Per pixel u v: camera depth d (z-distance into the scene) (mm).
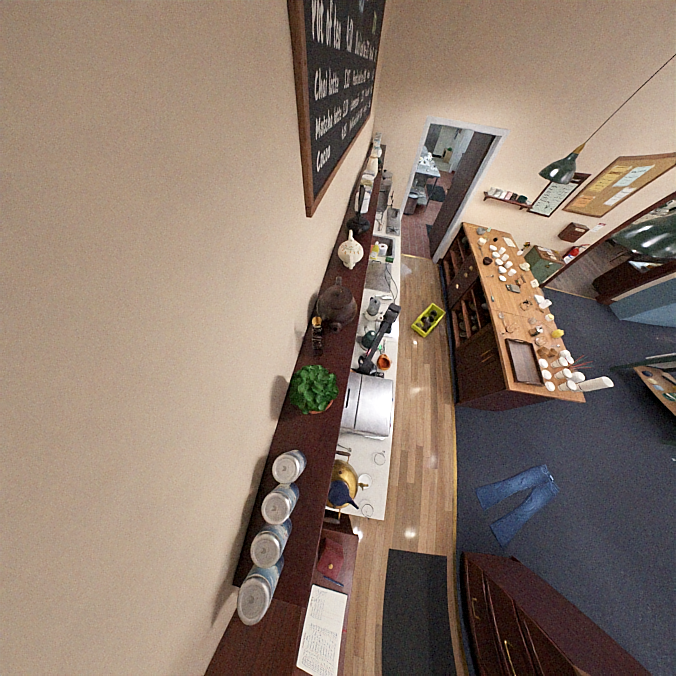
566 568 1534
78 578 123
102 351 118
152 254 143
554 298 3363
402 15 1403
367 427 819
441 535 1673
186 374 209
